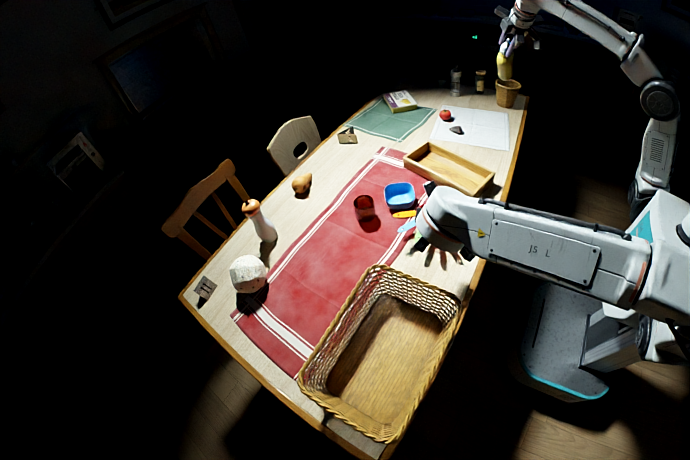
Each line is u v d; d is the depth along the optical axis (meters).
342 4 3.147
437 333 0.595
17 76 0.898
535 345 0.915
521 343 0.938
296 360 0.627
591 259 0.211
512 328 1.140
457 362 1.182
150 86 2.033
